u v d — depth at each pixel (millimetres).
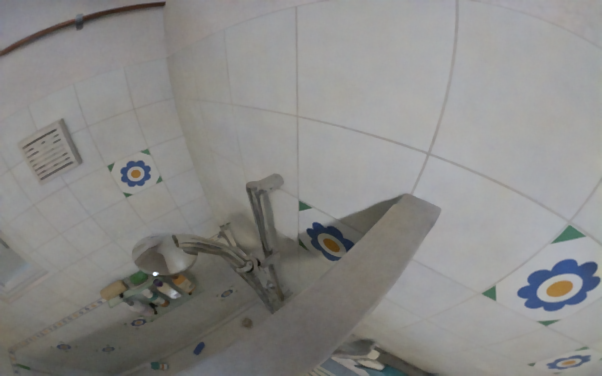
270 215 438
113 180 493
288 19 156
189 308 1065
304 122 231
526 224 105
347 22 126
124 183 527
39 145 256
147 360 946
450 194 153
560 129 59
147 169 570
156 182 615
